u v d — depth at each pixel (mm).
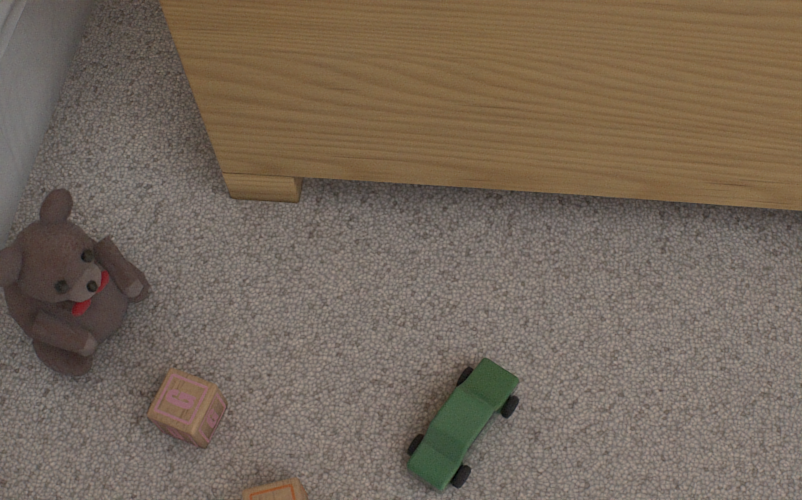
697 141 600
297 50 566
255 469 625
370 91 594
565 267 691
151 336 680
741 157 610
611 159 630
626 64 542
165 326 684
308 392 651
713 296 672
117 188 750
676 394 636
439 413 598
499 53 548
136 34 838
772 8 486
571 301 677
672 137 600
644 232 703
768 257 686
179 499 616
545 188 672
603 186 661
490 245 704
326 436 634
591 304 675
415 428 634
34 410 654
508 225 712
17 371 671
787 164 610
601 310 672
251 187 717
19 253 559
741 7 488
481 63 558
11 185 733
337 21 538
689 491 600
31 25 742
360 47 557
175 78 808
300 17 538
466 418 595
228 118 638
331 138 646
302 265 704
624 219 710
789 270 679
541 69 556
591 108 584
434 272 695
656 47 526
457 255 701
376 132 634
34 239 564
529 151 633
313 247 712
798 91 543
